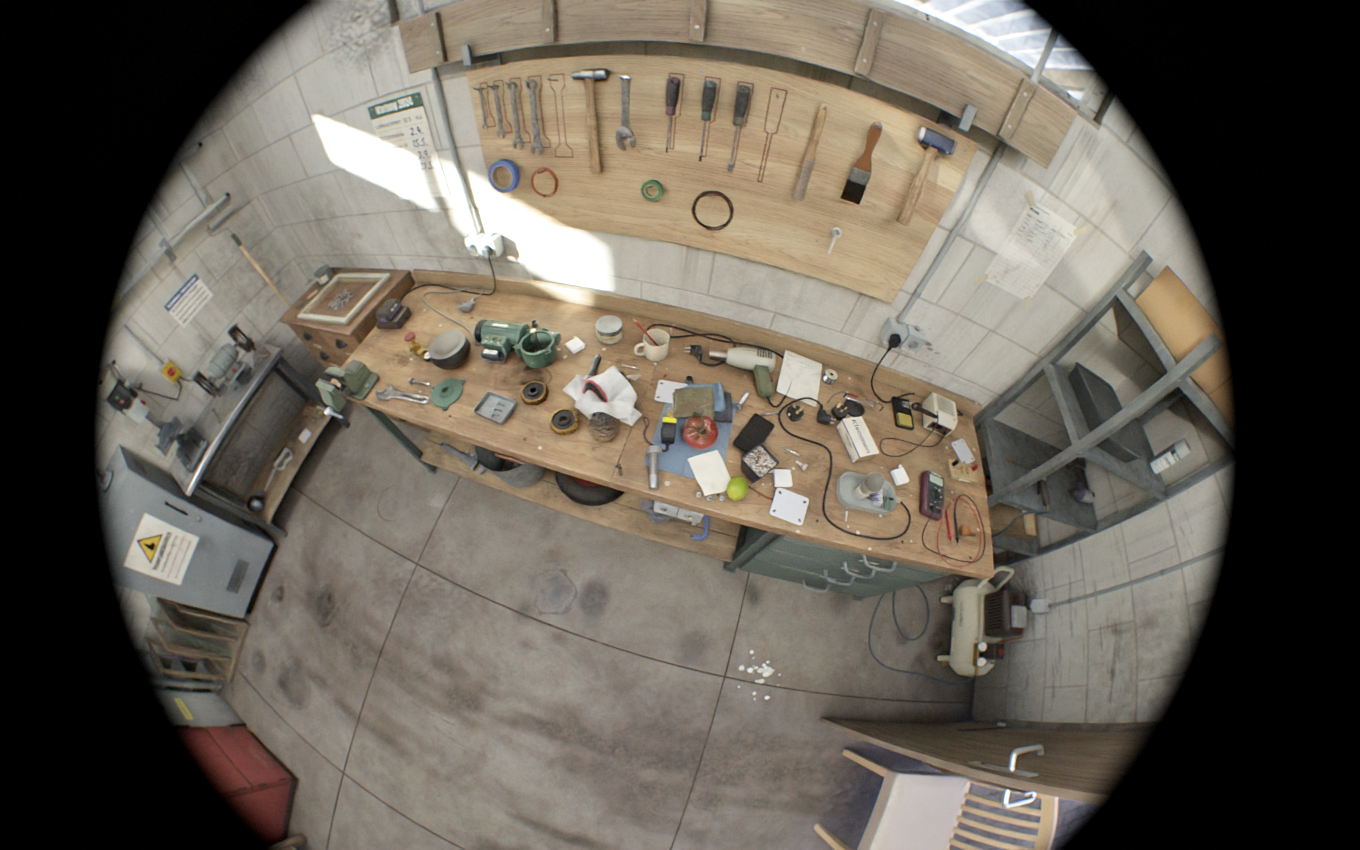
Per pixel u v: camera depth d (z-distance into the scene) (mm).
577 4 437
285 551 1529
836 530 951
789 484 999
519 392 1129
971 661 1235
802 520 958
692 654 1522
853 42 404
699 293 1240
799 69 546
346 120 758
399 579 1571
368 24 453
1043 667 999
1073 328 749
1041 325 813
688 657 1514
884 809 810
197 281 884
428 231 1227
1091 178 402
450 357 1091
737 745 1306
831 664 1499
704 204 919
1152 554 638
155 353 746
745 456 982
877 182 705
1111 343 694
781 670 1489
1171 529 571
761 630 1587
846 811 1100
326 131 785
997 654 1142
